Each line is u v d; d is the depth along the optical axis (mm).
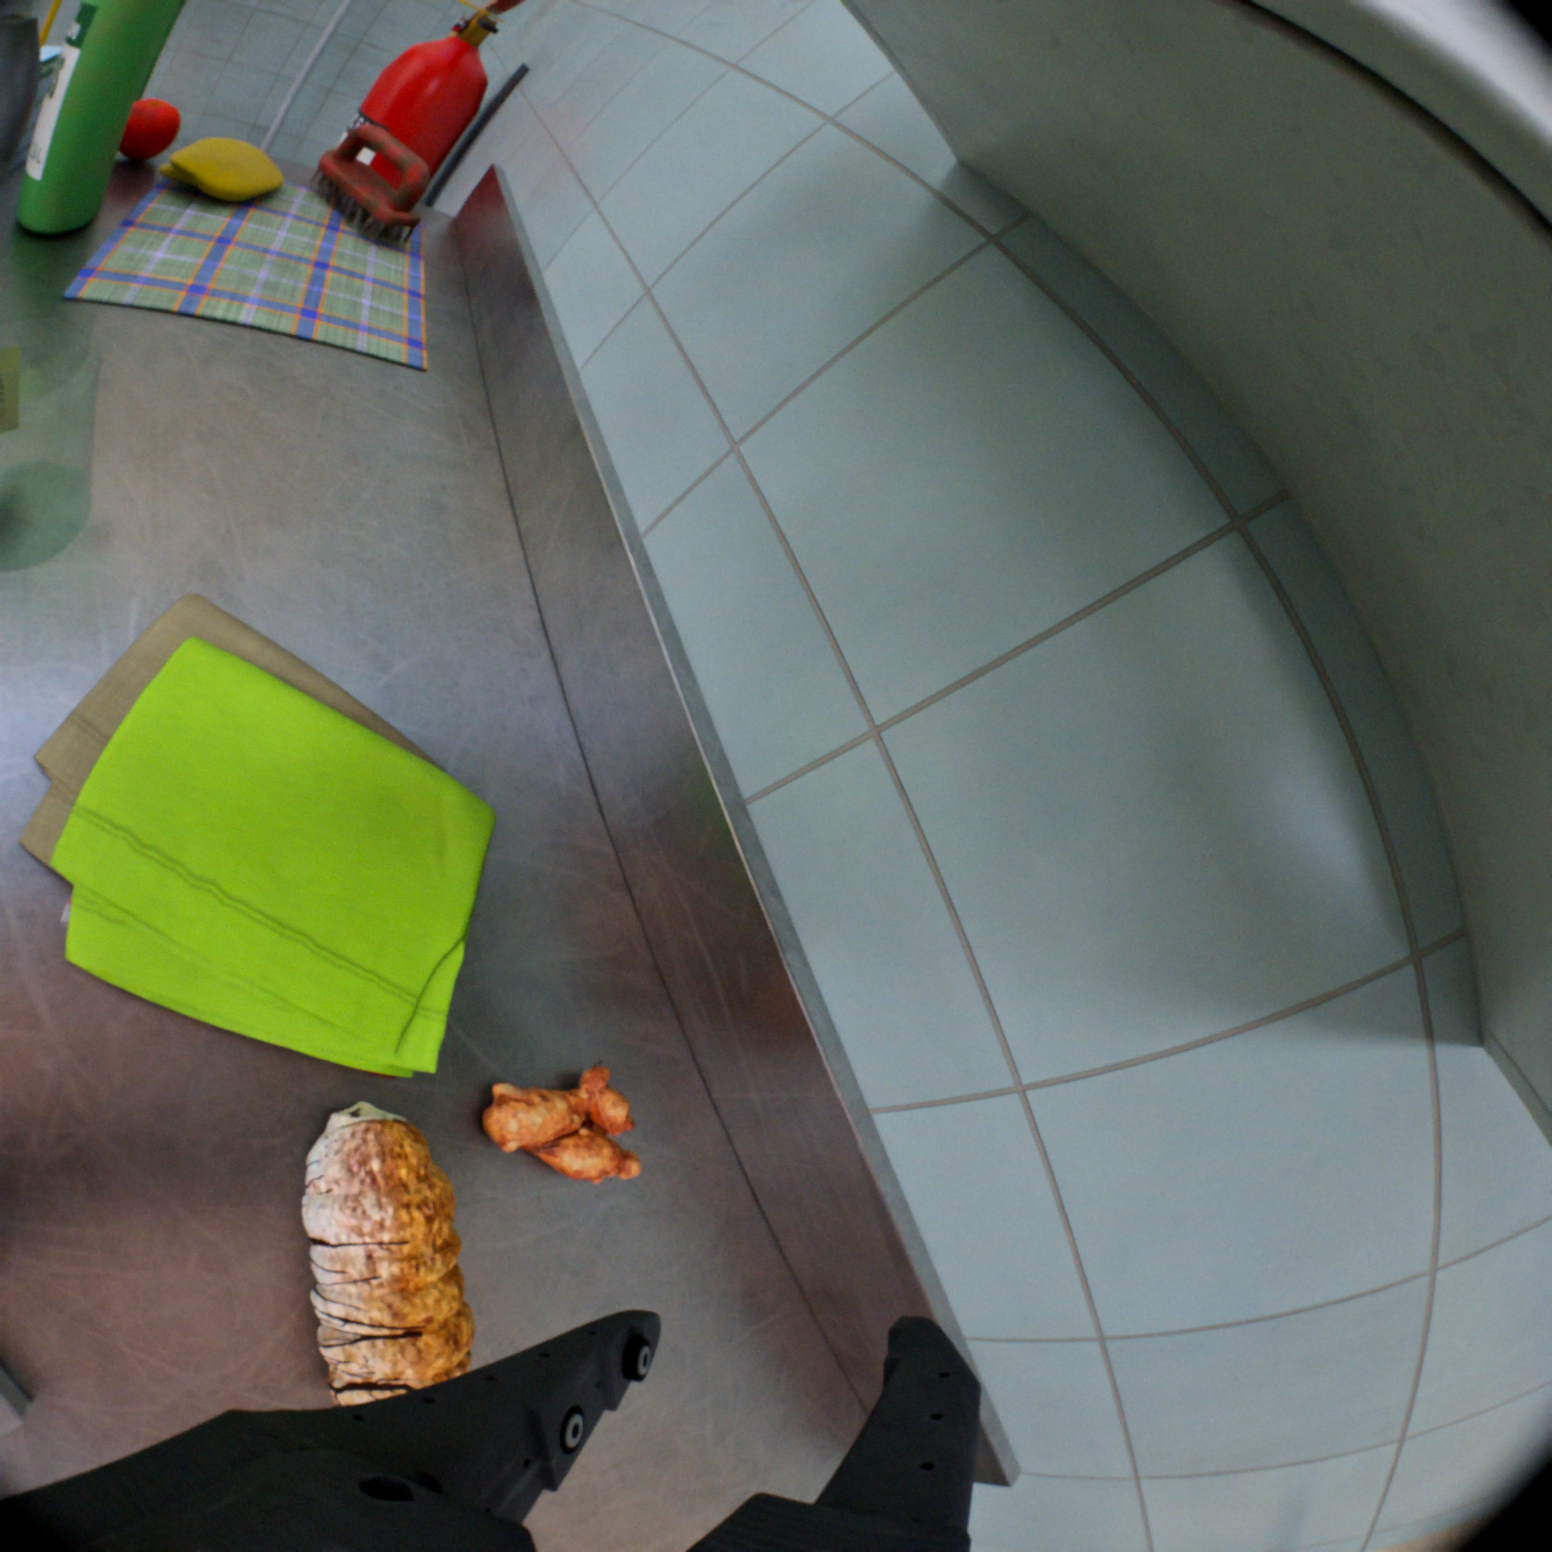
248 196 249
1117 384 162
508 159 438
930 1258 216
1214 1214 143
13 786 111
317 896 171
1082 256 156
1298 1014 135
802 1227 244
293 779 179
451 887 209
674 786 277
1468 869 92
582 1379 53
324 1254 110
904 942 226
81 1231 72
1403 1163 99
